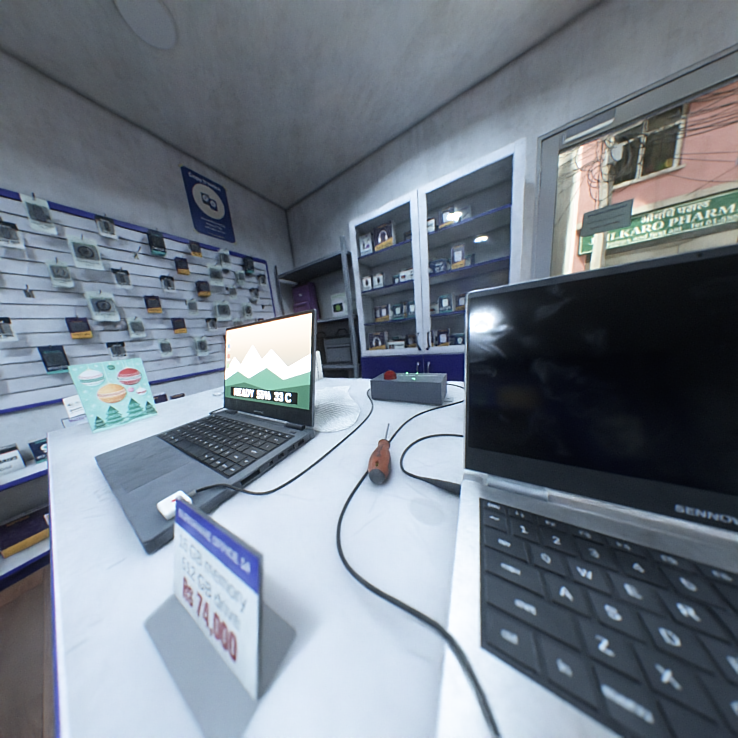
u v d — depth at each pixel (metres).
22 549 1.026
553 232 1.392
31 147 1.100
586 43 1.154
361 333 1.939
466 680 0.093
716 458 0.137
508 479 0.196
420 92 1.433
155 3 0.940
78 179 1.229
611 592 0.115
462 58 1.274
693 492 0.141
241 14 1.007
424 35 1.153
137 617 0.140
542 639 0.101
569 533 0.148
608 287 0.172
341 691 0.101
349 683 0.104
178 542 0.146
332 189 2.155
